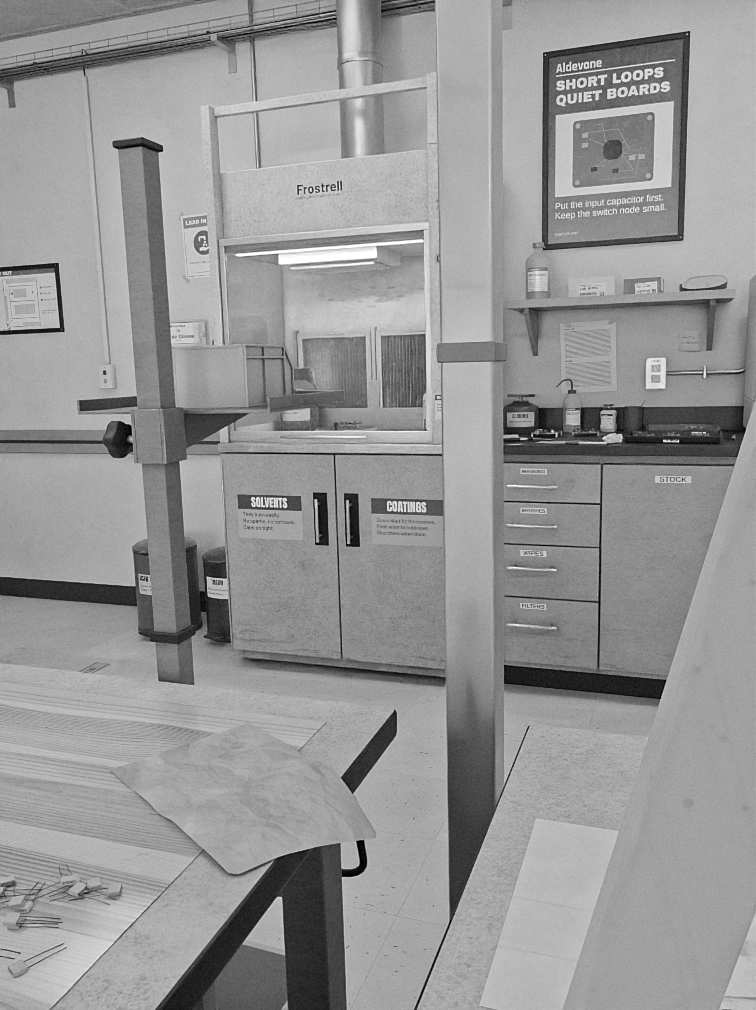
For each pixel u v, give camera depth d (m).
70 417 4.209
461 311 0.846
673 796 0.074
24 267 4.135
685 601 2.750
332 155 3.543
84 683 0.999
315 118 3.541
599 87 3.158
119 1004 0.490
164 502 0.965
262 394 1.056
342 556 3.110
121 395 4.088
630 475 2.740
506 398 3.473
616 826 0.663
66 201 4.007
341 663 3.232
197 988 0.525
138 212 0.914
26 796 0.733
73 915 0.570
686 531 2.712
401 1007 1.552
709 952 0.075
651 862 0.076
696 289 2.980
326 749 0.809
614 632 2.844
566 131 3.221
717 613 0.070
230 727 0.863
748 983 0.474
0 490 4.435
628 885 0.077
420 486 2.964
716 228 3.111
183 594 1.002
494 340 0.846
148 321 0.932
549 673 3.037
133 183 0.910
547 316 3.364
